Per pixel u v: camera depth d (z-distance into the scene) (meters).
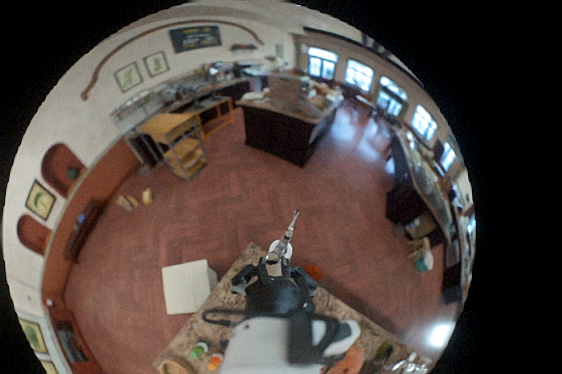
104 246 2.065
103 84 0.722
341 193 1.937
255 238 1.823
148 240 1.983
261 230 1.853
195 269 1.240
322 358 0.070
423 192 0.784
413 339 0.702
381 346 0.455
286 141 1.945
